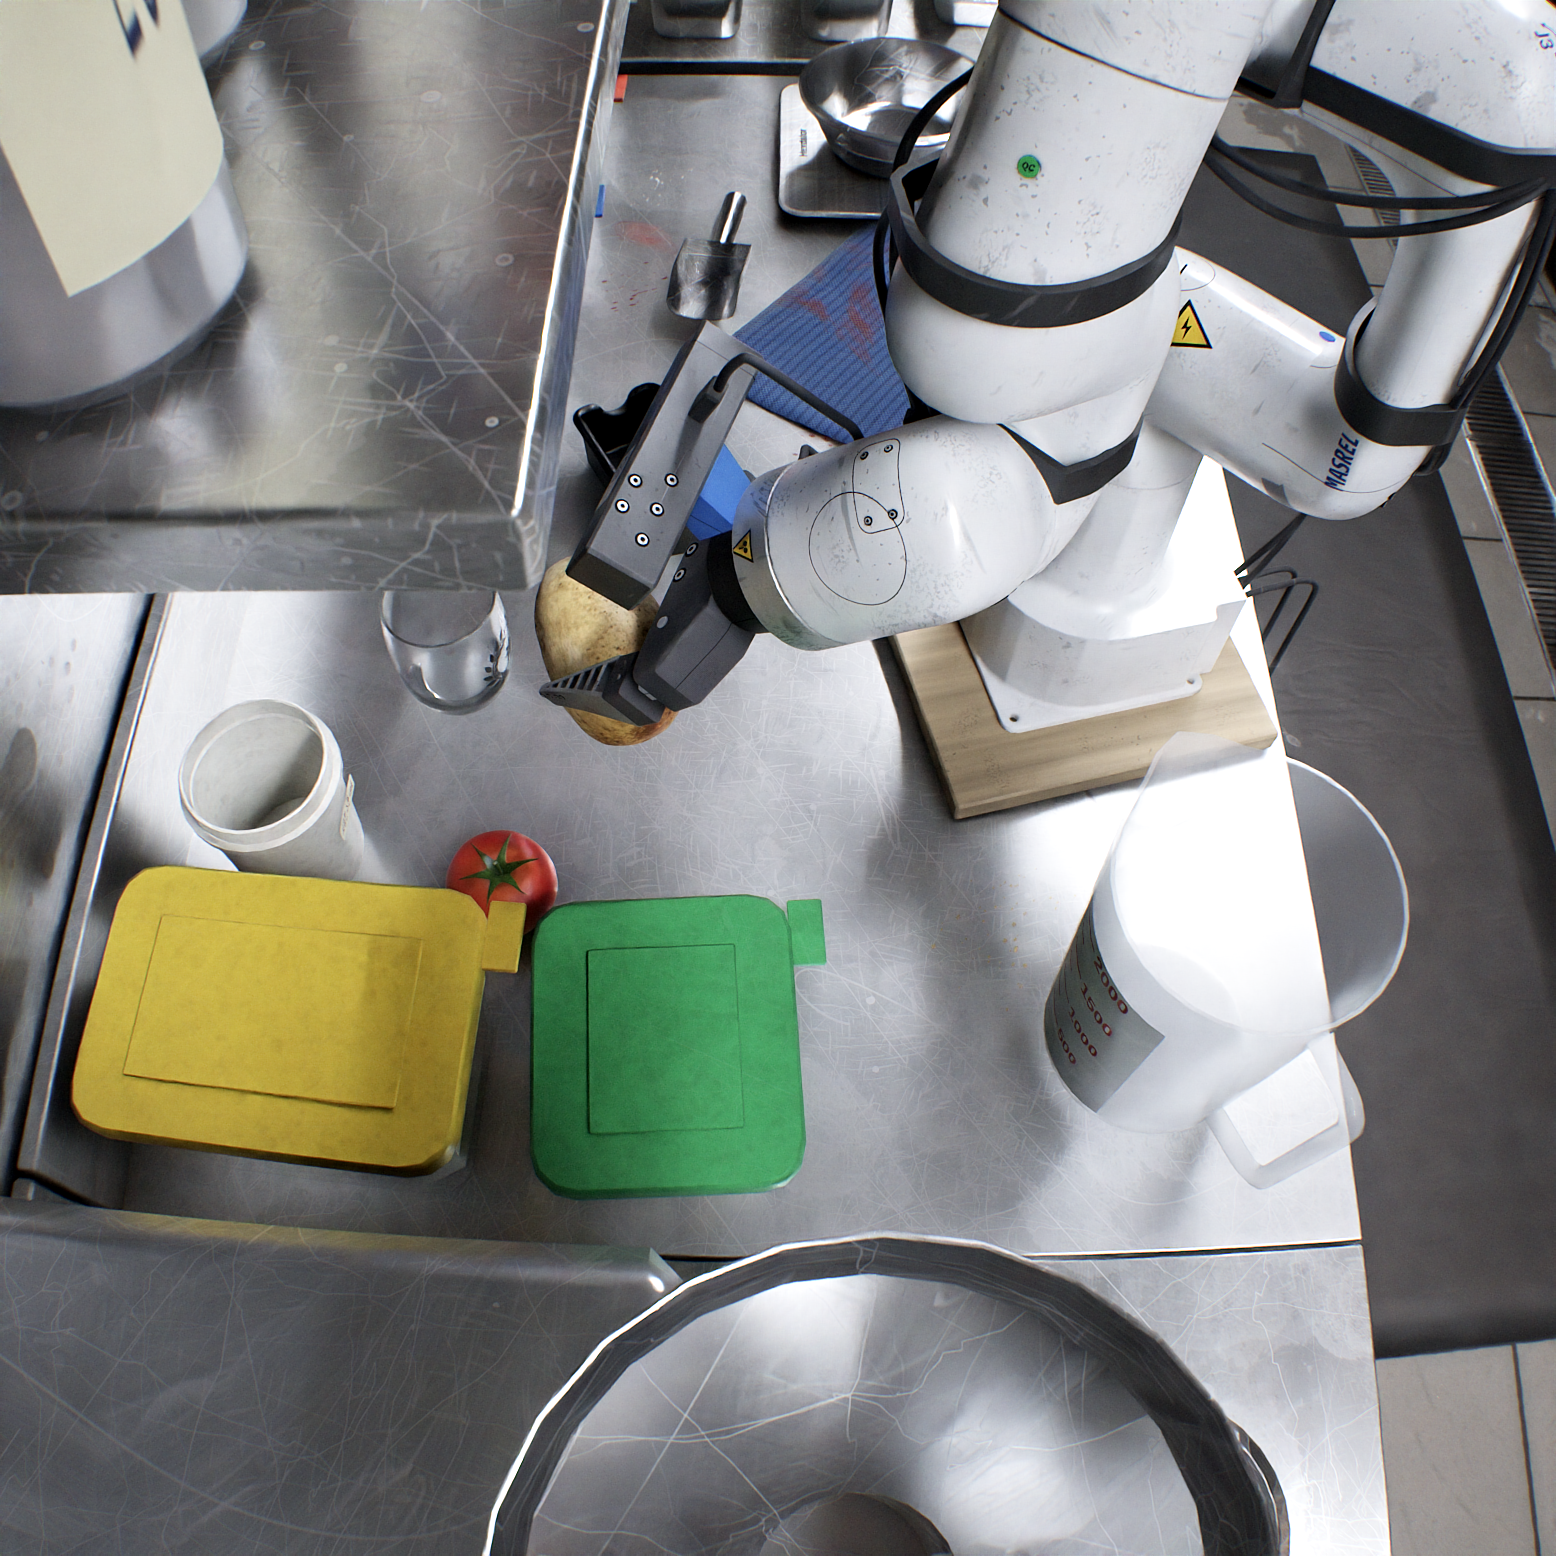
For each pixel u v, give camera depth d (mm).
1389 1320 1413
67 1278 392
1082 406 503
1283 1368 624
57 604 616
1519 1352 1391
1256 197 437
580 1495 309
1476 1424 1352
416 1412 378
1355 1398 615
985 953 736
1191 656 763
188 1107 568
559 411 261
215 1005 589
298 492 231
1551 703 1842
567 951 647
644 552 501
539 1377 385
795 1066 621
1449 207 398
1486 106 372
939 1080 700
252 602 845
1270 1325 635
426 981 601
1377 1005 1607
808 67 1021
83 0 180
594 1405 314
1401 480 548
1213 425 578
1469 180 392
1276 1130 686
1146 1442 314
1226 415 570
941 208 417
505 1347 389
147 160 210
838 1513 397
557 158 279
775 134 1097
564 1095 612
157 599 723
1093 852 767
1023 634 748
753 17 1197
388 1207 660
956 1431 337
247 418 240
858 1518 396
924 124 495
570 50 302
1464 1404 1364
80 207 204
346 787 727
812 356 954
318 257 263
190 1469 365
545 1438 288
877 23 1155
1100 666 749
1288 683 1842
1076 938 624
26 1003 588
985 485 478
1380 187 2452
